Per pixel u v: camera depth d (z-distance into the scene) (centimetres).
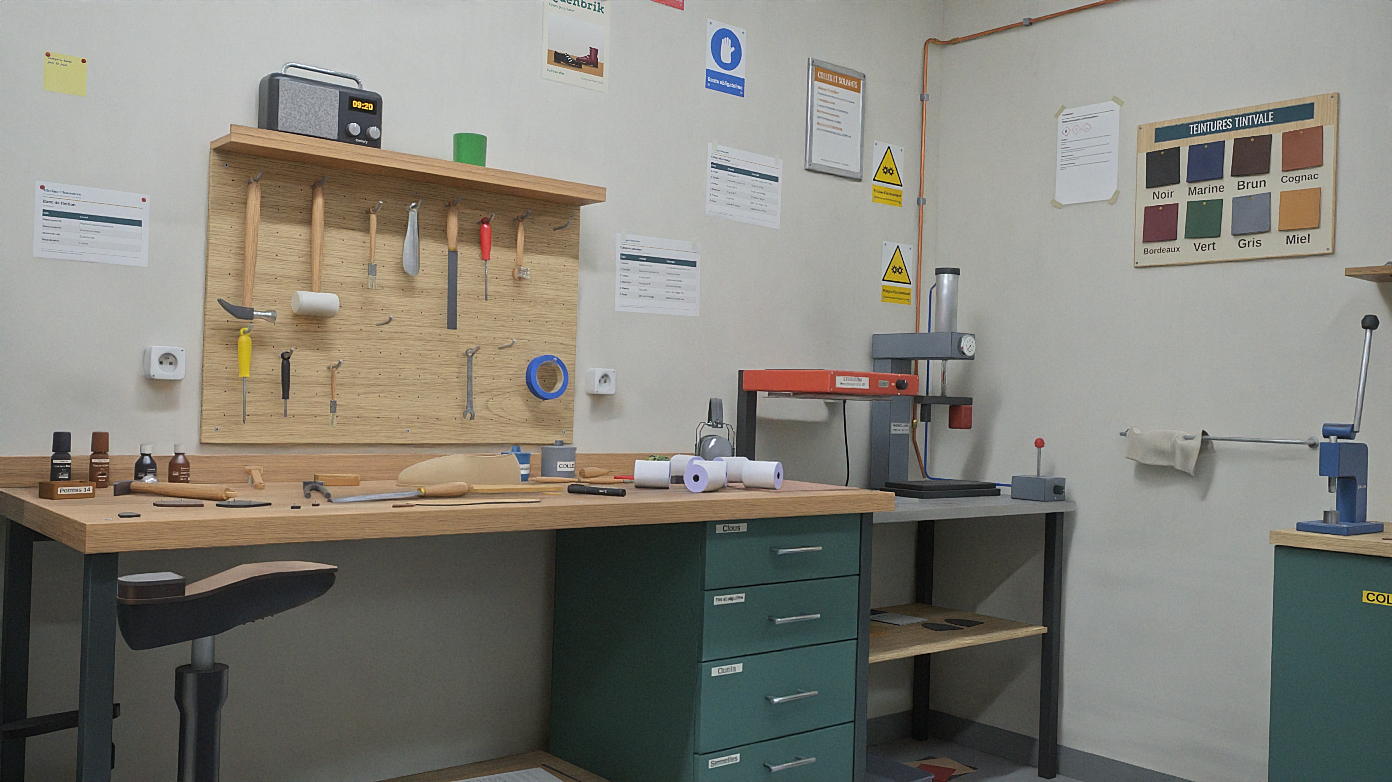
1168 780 340.3
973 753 386.8
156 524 181.8
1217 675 331.2
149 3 246.2
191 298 252.3
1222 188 333.1
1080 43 370.0
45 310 234.6
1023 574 379.9
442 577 291.0
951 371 403.9
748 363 355.0
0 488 226.6
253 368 259.1
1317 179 313.7
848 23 380.8
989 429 391.4
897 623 359.4
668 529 269.0
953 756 382.7
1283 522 318.8
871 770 360.8
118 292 243.1
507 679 303.2
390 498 231.8
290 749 267.3
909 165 400.8
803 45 368.0
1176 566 341.2
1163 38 349.1
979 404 394.7
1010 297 386.8
